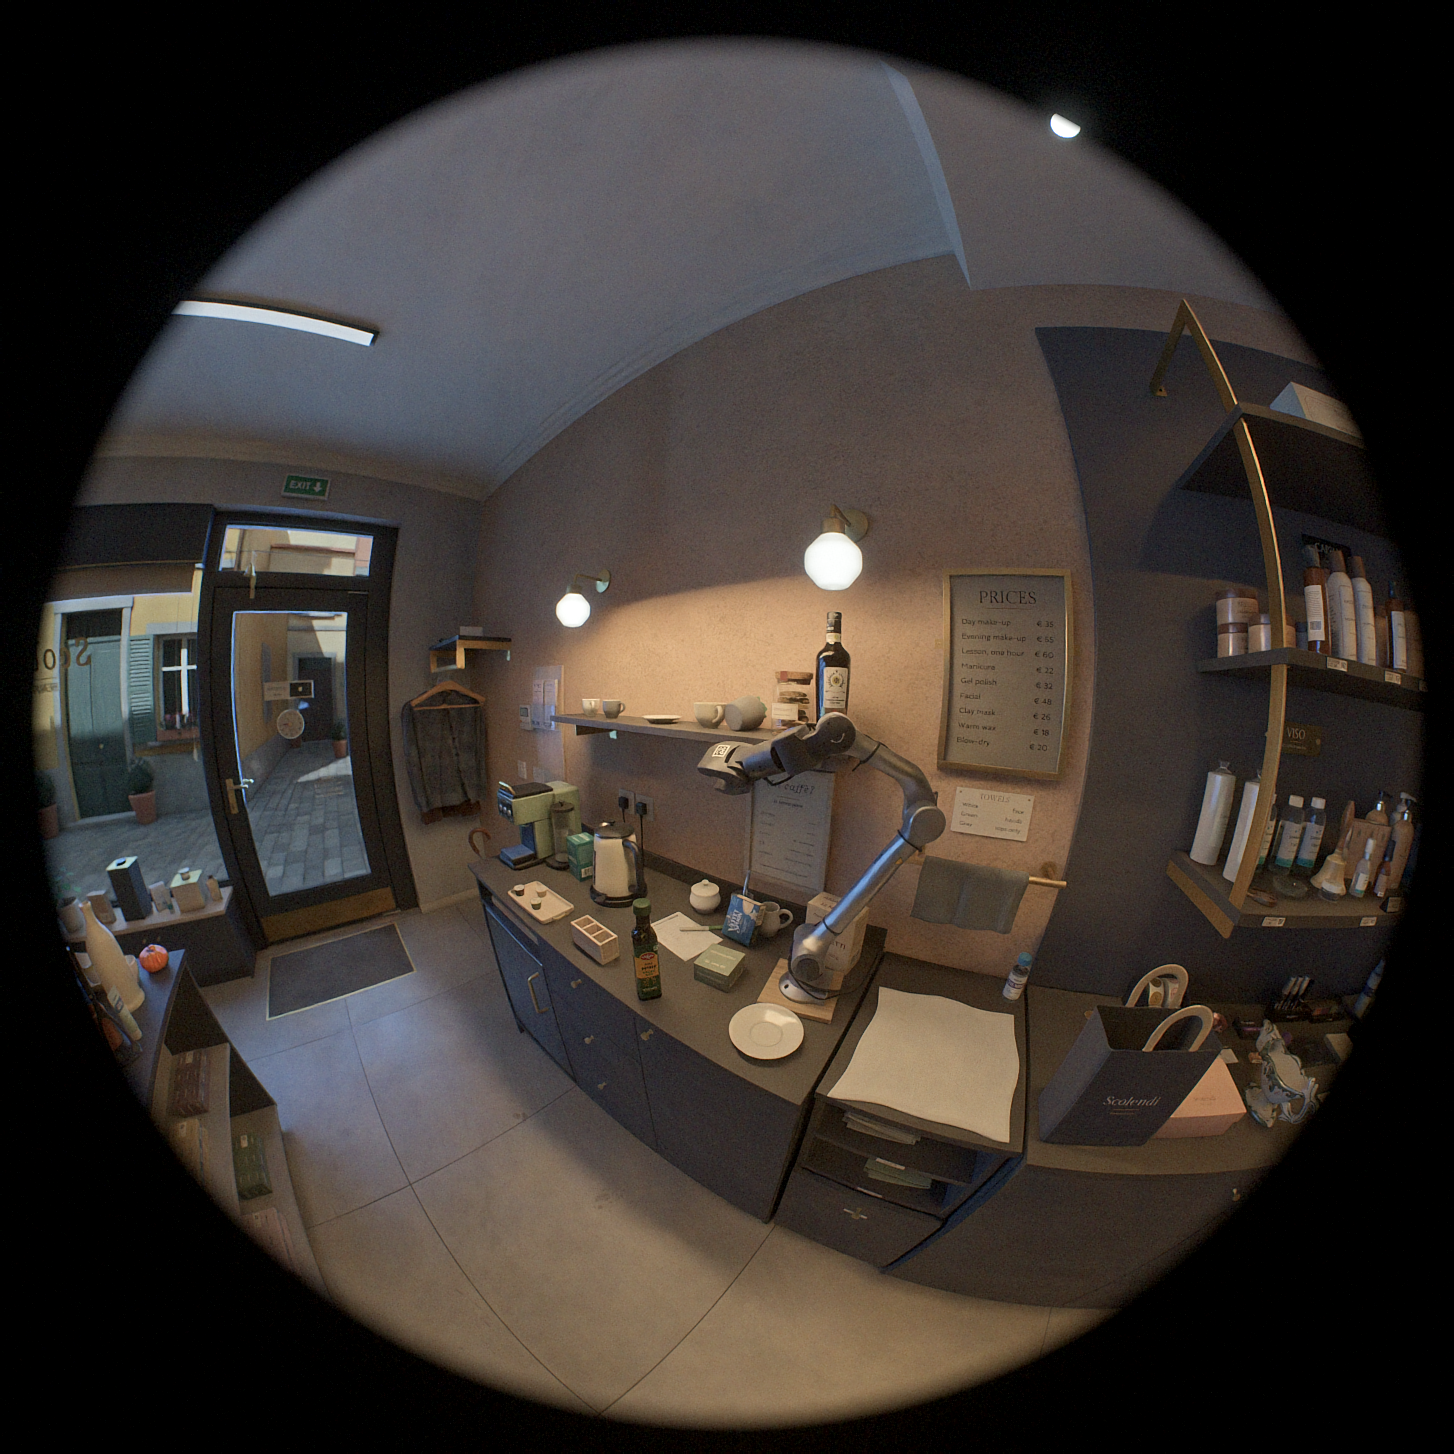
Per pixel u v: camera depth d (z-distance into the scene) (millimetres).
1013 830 659
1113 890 516
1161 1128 162
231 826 1025
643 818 1281
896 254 536
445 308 633
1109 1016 300
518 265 563
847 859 886
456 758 1909
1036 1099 339
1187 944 395
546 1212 533
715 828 1112
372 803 1811
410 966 1476
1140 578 450
